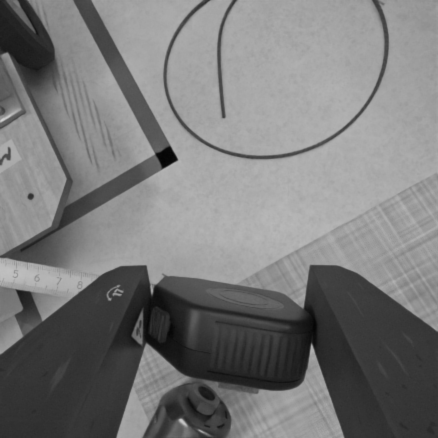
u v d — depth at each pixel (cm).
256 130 20.5
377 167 19.2
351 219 19.0
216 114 21.1
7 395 5.9
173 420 14.7
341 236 18.8
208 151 20.8
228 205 20.1
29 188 15.9
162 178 21.0
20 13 21.2
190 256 20.0
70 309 8.3
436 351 6.6
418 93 19.5
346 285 8.9
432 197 18.4
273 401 18.1
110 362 7.0
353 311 7.8
